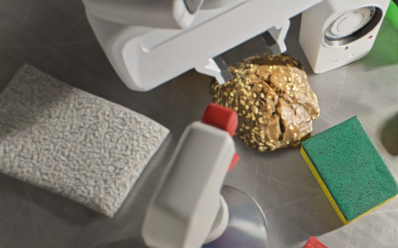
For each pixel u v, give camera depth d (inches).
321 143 20.49
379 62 23.41
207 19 15.33
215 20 15.40
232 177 20.61
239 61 21.11
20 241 18.45
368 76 23.10
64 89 19.75
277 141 20.58
